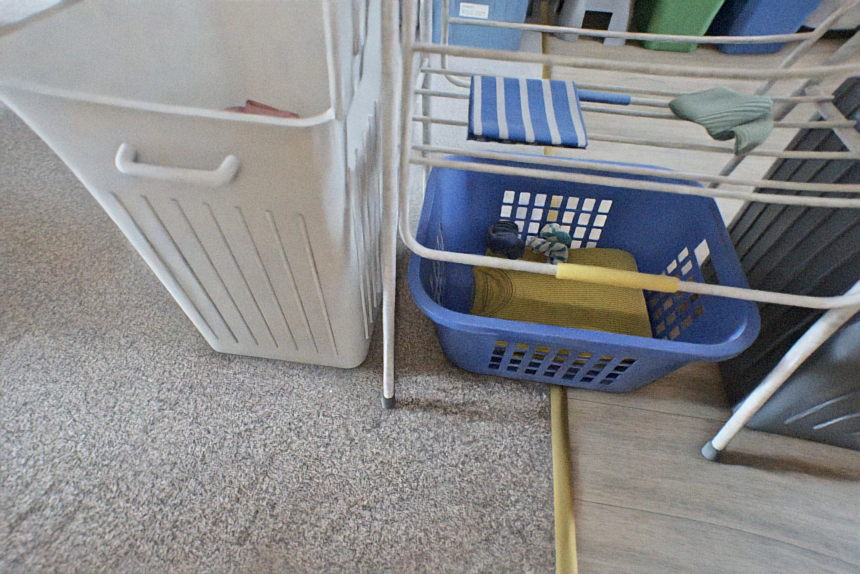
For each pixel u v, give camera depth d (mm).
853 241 657
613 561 706
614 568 701
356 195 616
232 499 743
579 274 547
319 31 786
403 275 1047
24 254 1050
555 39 1841
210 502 739
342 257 629
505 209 1200
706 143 1415
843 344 651
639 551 716
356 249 662
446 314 677
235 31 806
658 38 701
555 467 788
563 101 635
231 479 762
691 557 716
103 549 702
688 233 880
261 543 706
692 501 765
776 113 750
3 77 468
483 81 659
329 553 700
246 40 815
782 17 1692
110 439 798
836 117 650
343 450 796
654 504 759
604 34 706
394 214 581
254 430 813
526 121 602
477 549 709
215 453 787
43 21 544
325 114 460
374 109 657
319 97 879
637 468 794
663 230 946
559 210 989
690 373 913
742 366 845
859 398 702
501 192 978
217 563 689
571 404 863
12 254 1049
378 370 893
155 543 705
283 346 848
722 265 765
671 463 801
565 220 1180
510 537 721
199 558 693
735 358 868
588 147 1384
